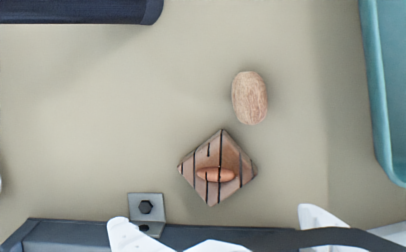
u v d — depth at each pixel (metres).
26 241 0.290
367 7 0.207
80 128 0.300
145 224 0.287
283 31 0.246
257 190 0.265
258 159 0.262
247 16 0.252
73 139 0.303
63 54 0.296
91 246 0.273
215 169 0.257
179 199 0.283
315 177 0.252
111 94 0.288
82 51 0.291
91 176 0.303
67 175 0.309
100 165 0.299
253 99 0.241
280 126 0.255
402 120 0.228
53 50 0.298
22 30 0.304
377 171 0.240
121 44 0.281
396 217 0.240
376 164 0.240
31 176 0.319
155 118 0.281
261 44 0.252
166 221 0.289
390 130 0.231
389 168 0.211
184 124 0.275
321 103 0.245
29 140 0.315
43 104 0.307
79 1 0.242
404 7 0.220
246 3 0.251
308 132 0.250
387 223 0.242
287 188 0.259
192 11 0.262
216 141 0.257
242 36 0.255
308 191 0.255
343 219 0.250
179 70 0.271
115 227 0.190
